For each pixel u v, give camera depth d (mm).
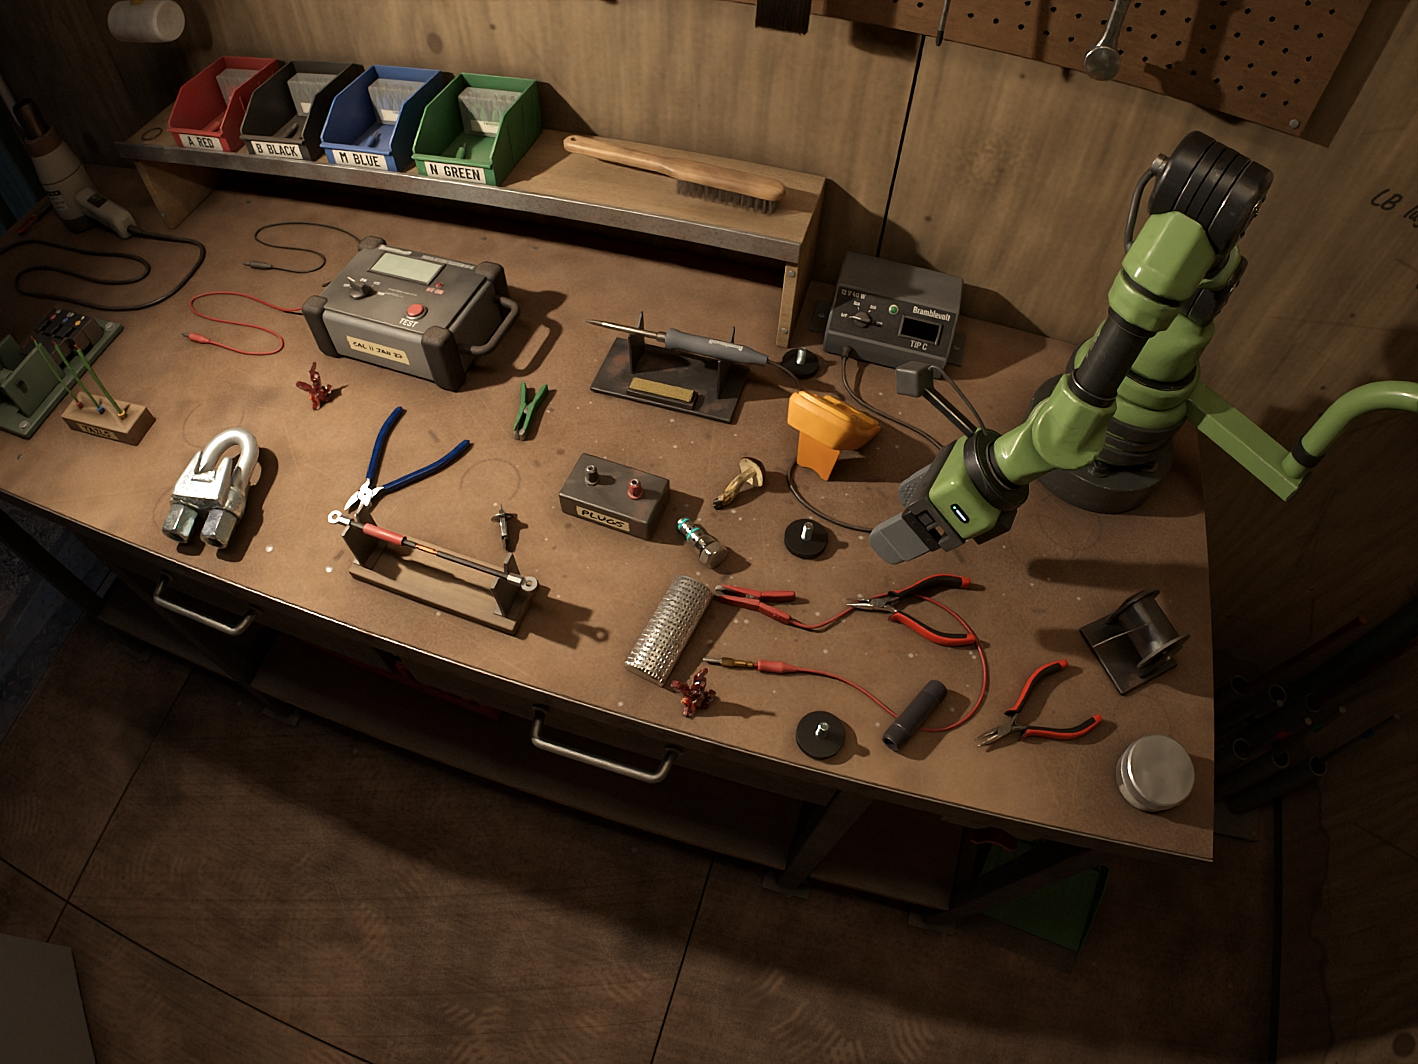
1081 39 703
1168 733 728
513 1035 1279
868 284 952
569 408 931
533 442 901
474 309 921
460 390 942
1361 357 891
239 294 1031
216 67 977
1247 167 436
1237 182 435
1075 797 692
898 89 826
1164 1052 1266
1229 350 957
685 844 1495
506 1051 1263
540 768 1379
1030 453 609
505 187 908
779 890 1445
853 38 793
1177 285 475
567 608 787
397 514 841
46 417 901
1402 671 1242
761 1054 1280
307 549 812
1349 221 764
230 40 974
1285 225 798
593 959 1365
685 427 921
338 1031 1256
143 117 1129
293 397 930
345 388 940
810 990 1346
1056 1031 1299
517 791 1538
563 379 956
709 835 1325
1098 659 769
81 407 879
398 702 1433
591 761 820
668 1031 1298
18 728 1518
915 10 732
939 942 1397
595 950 1375
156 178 1055
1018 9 700
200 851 1417
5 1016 996
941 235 963
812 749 706
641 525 811
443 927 1380
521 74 931
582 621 780
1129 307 499
